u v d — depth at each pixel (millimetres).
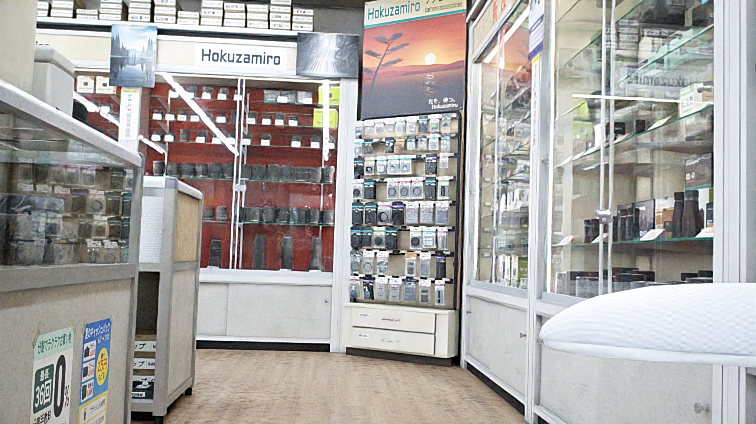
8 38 1291
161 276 2627
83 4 4917
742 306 289
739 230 1430
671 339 292
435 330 4271
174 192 2651
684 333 291
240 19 4821
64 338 1486
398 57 4690
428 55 4572
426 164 4388
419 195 4401
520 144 3441
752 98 1430
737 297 293
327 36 4819
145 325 3177
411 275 4387
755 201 1417
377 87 4759
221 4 4807
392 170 4510
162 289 2625
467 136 4359
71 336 1527
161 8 4781
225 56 4793
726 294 296
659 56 2128
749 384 1394
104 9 4748
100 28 4768
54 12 4713
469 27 4431
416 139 4516
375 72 4776
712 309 291
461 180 4394
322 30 5314
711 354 289
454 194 4407
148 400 2623
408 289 4387
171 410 2846
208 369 3869
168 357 2636
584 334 307
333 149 4920
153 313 3183
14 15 1311
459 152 4376
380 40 4774
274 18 4832
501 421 2855
